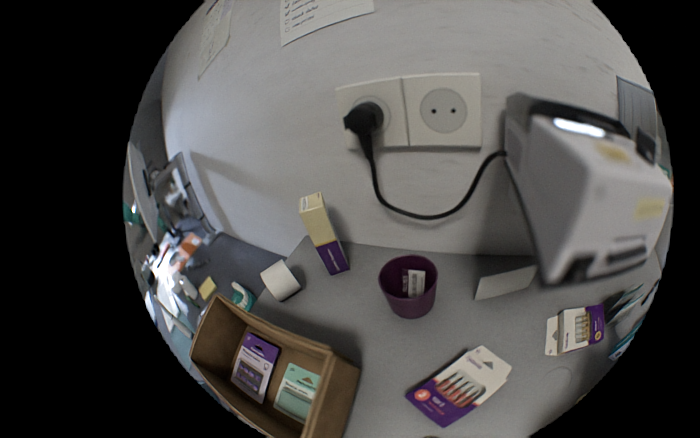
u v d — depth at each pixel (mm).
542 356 137
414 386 151
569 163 64
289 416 86
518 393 105
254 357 156
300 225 403
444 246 324
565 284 76
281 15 170
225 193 458
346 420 105
